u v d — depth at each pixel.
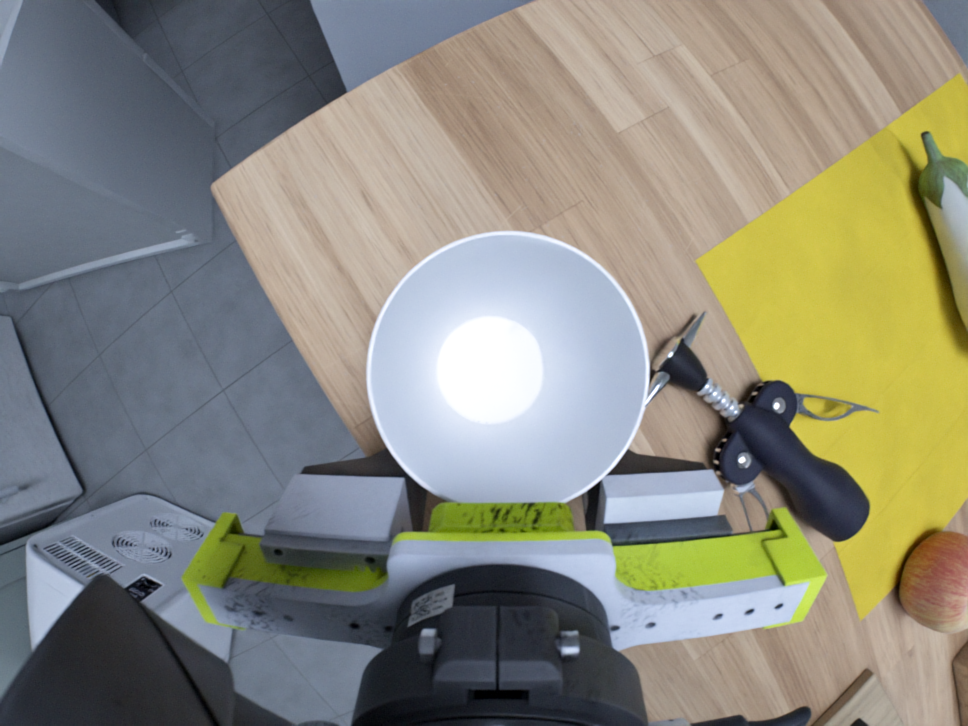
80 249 0.995
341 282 0.260
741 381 0.267
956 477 0.274
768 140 0.269
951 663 0.276
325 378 0.259
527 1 0.561
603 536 0.115
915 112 0.275
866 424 0.270
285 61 1.159
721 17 0.269
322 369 0.259
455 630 0.081
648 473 0.155
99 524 0.867
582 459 0.167
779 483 0.268
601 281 0.155
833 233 0.270
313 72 1.161
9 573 0.777
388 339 0.161
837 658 0.270
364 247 0.260
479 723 0.073
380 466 0.167
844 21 0.274
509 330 0.257
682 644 0.266
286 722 0.052
